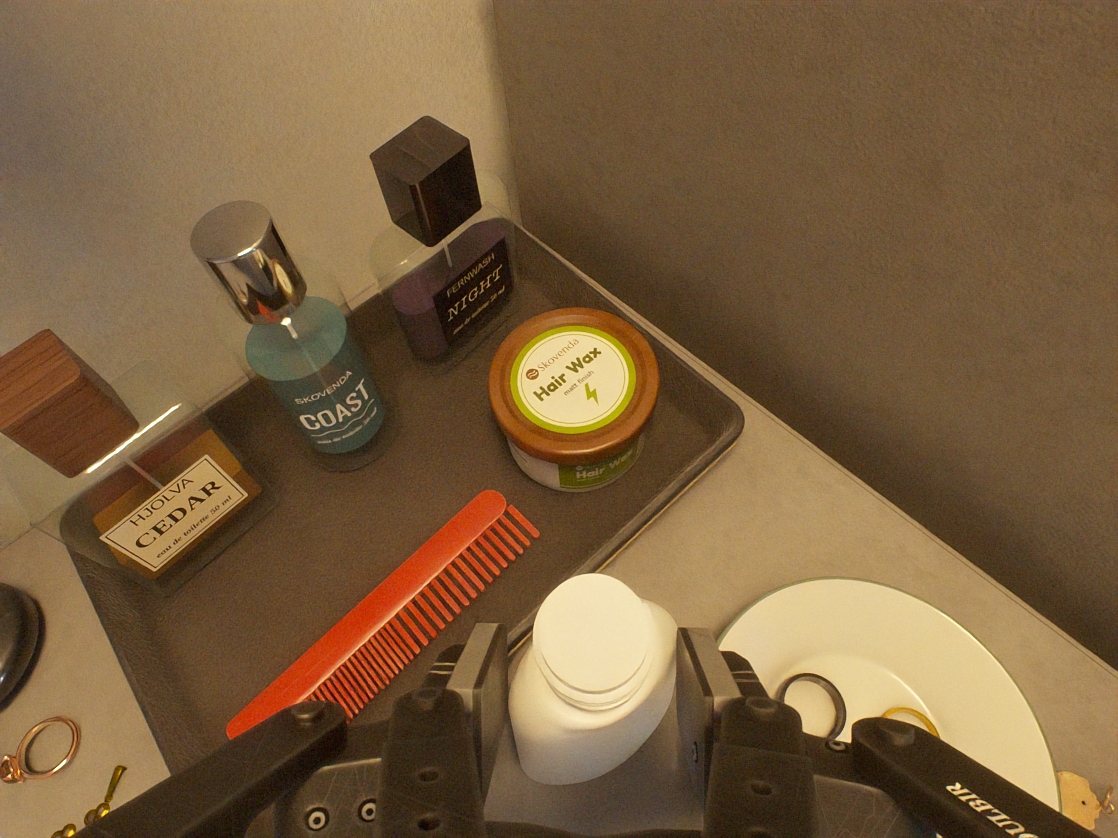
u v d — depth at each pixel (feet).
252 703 0.820
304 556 0.926
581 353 0.901
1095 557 0.797
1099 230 0.583
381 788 0.257
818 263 0.848
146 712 0.780
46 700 0.870
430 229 0.856
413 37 1.047
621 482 0.941
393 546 0.922
